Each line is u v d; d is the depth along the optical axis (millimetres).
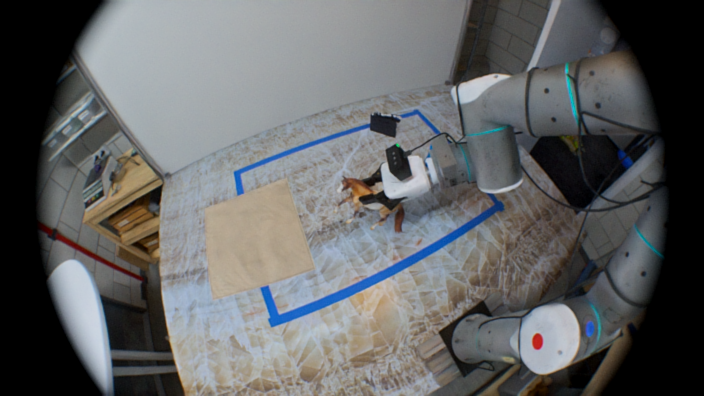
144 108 633
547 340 203
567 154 2181
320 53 876
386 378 519
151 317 1223
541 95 204
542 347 207
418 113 1139
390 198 548
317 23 749
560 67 172
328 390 500
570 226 748
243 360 537
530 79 217
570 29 612
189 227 792
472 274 683
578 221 758
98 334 293
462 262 709
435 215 811
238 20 596
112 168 950
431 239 761
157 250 1475
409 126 1078
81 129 595
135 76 512
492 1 1277
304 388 501
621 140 2223
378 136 1037
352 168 935
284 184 897
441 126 1084
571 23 576
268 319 619
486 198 846
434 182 499
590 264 1221
